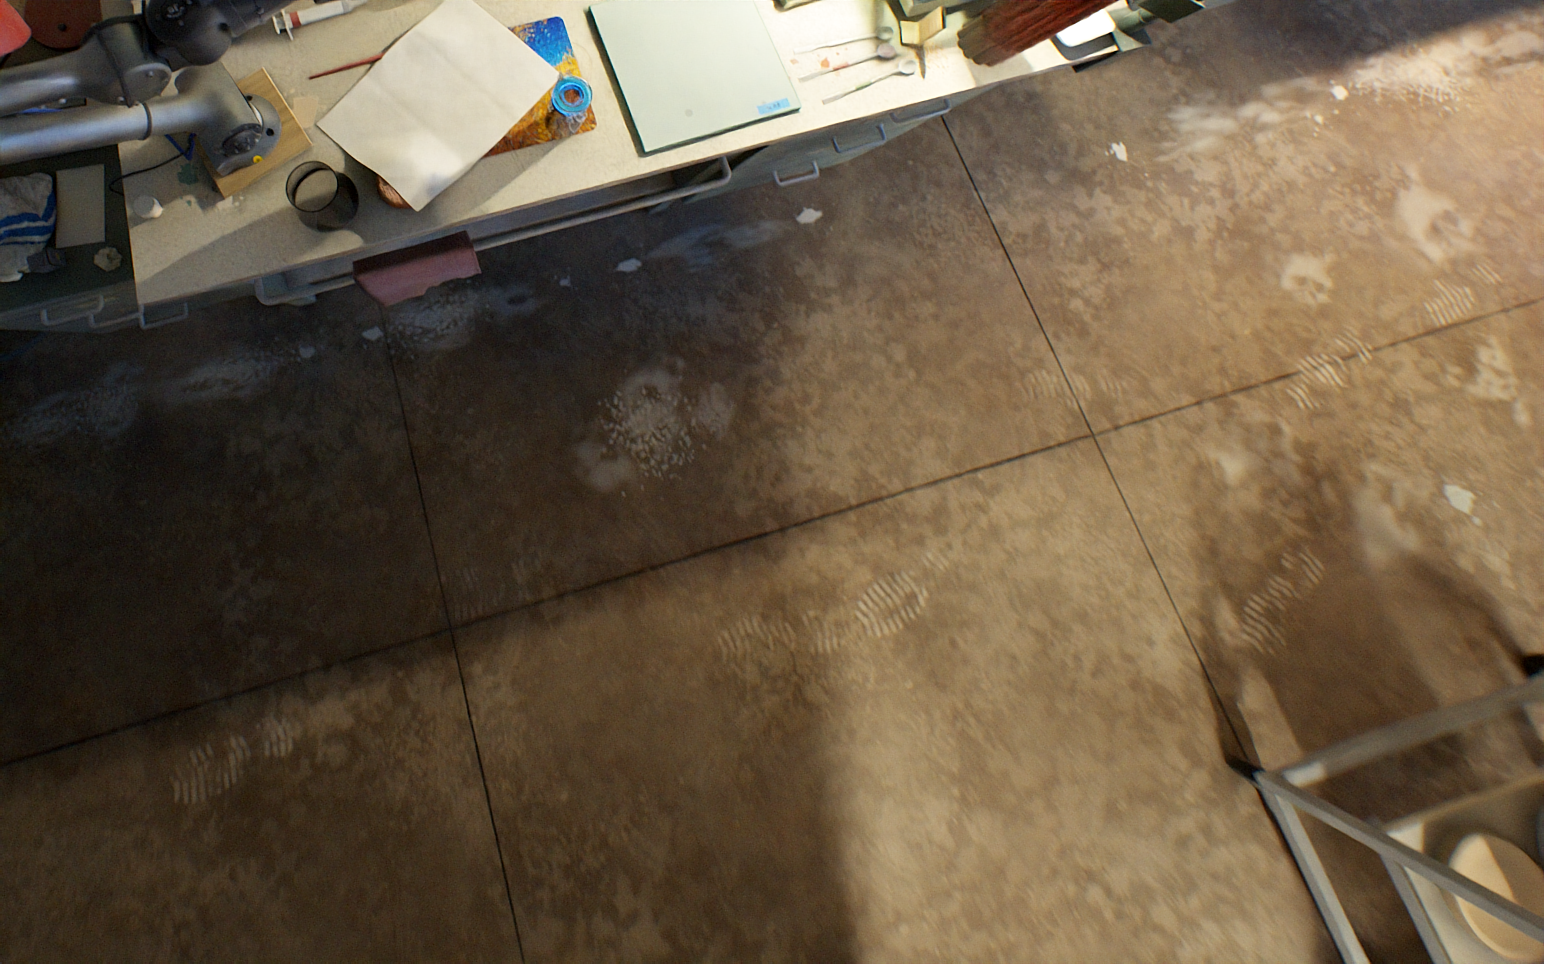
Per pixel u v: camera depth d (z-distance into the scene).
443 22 1.054
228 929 1.461
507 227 1.584
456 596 1.632
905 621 1.616
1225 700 1.572
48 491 1.696
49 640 1.608
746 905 1.471
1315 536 1.664
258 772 1.537
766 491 1.693
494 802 1.521
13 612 1.624
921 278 1.835
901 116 1.314
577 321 1.806
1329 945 1.451
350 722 1.563
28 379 1.769
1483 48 2.016
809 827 1.508
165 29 0.685
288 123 1.001
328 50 1.046
